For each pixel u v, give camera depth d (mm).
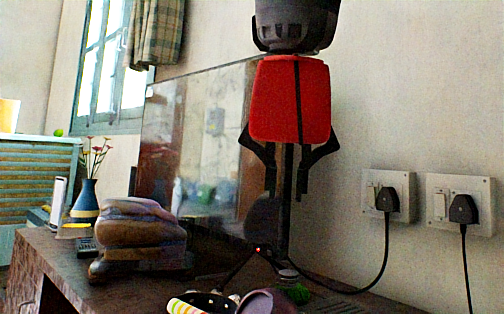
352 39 880
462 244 597
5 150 1944
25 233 1077
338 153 863
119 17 2402
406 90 759
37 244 964
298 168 465
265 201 764
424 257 685
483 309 604
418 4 767
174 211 1029
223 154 896
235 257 941
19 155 1977
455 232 652
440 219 639
